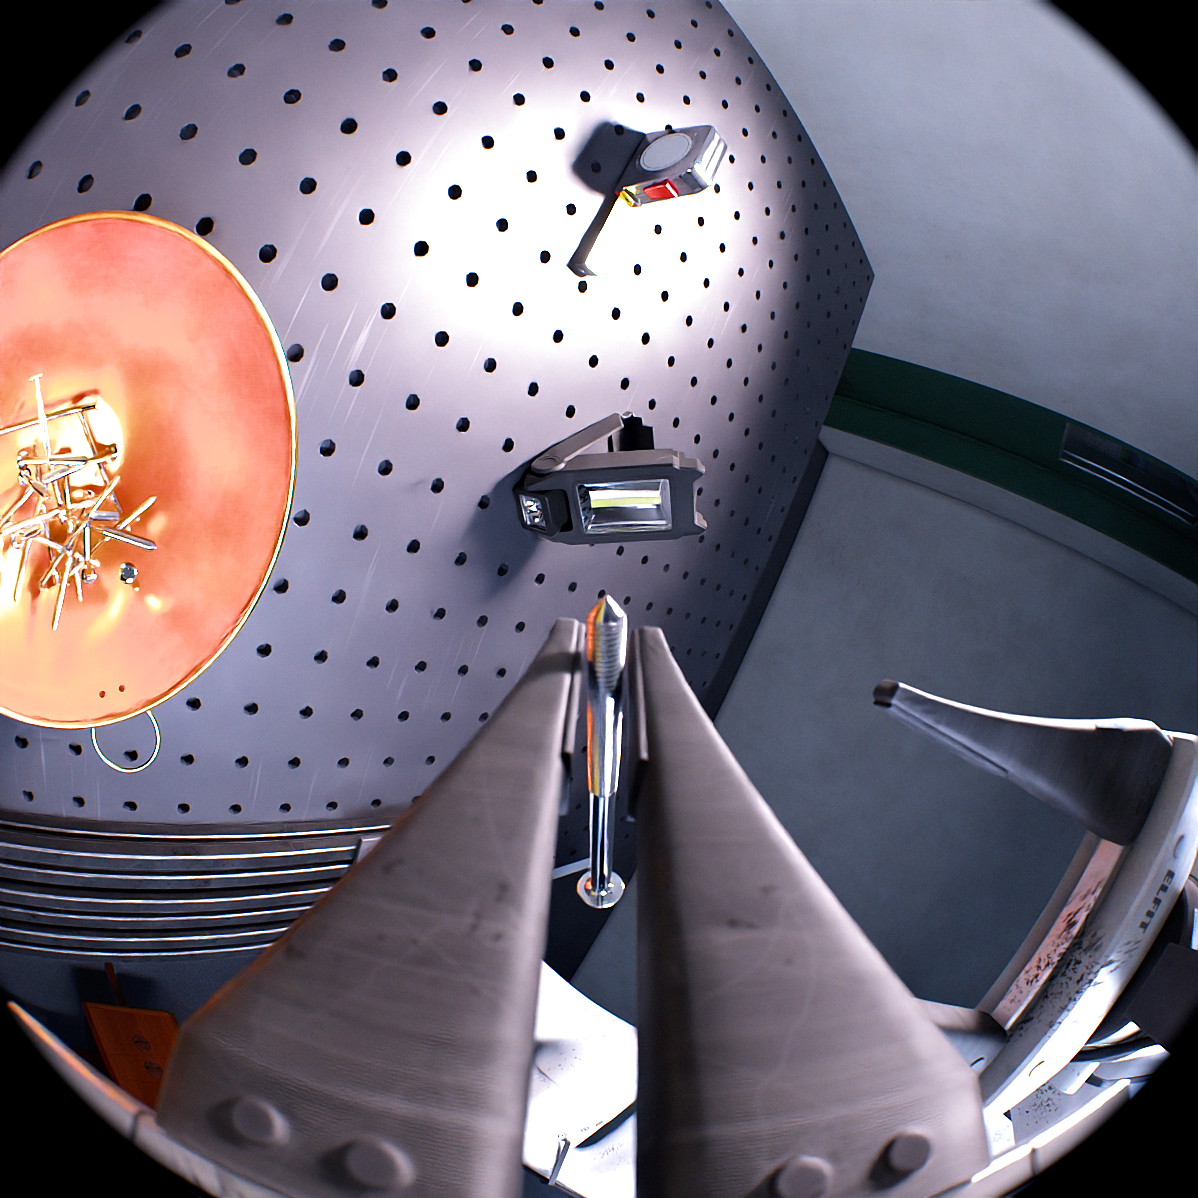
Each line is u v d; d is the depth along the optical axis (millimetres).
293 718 418
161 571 272
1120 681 1932
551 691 77
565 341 477
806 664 2983
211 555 279
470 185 348
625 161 429
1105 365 840
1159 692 1771
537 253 417
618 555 652
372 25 221
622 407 561
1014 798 2191
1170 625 1774
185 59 147
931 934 2278
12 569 194
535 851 52
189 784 356
